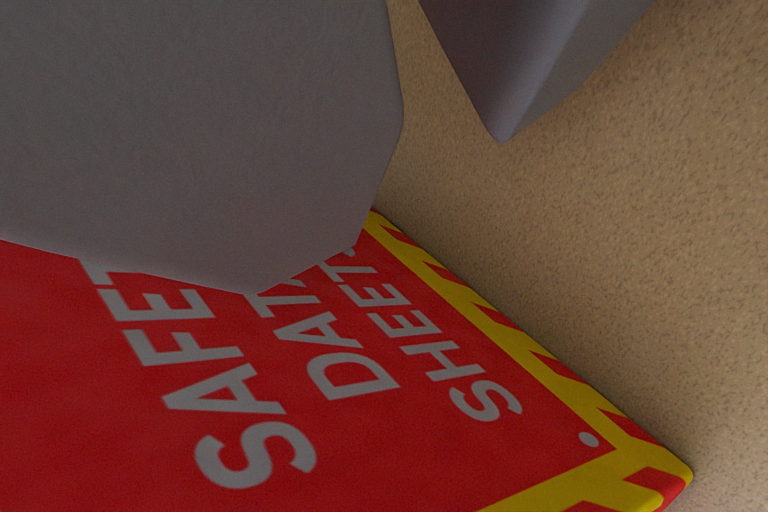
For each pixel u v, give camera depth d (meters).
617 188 0.171
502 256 0.219
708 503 0.182
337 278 0.199
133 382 0.121
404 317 0.193
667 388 0.180
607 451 0.170
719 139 0.145
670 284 0.167
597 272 0.186
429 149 0.232
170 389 0.124
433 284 0.226
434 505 0.125
